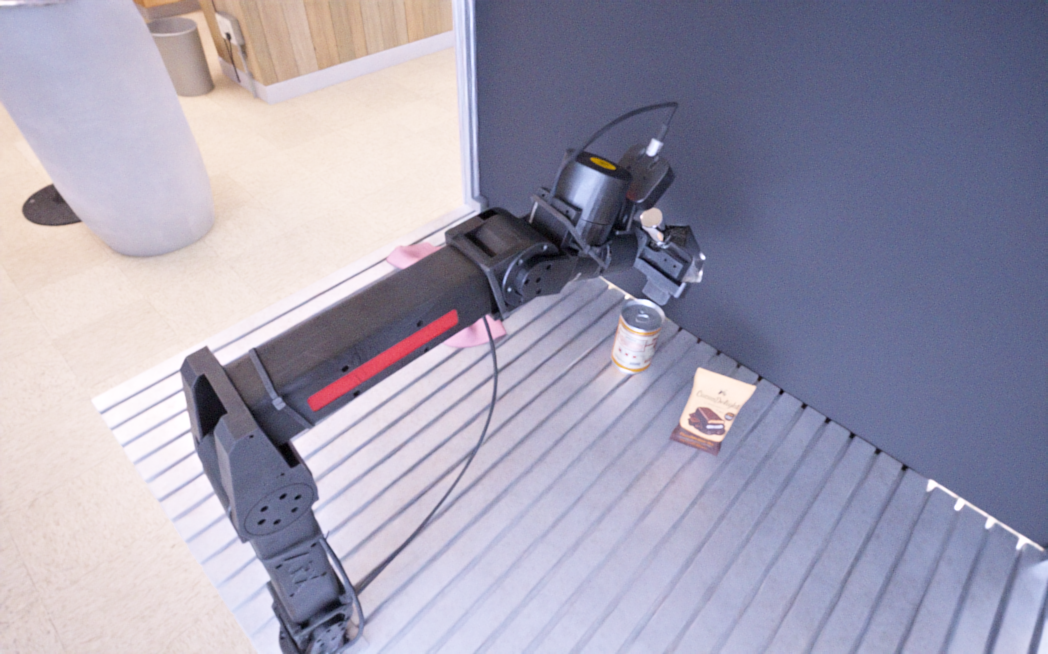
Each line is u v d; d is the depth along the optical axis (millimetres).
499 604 713
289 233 2396
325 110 3158
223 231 2383
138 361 1891
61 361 1875
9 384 1802
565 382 963
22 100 1743
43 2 1603
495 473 838
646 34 811
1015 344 688
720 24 733
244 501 365
